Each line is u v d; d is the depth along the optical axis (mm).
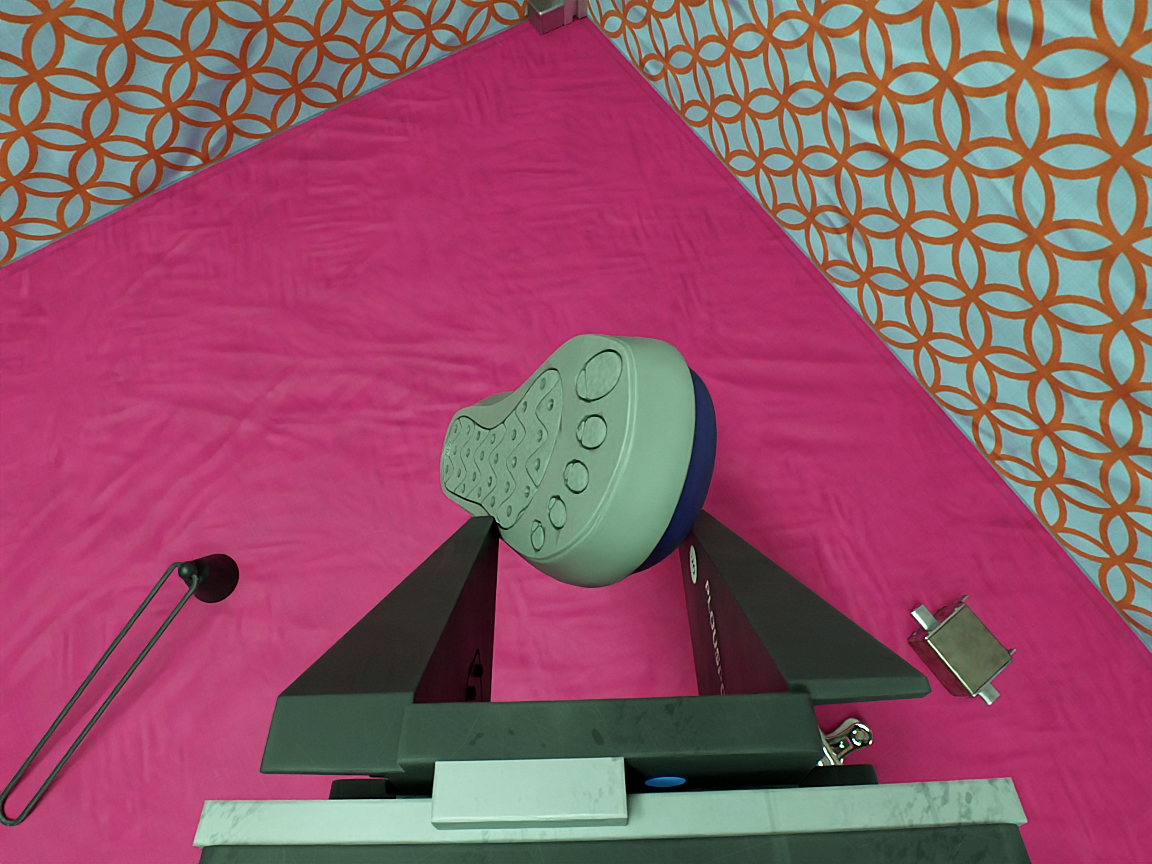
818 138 537
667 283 616
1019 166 405
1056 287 425
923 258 509
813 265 625
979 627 486
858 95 481
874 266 559
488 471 193
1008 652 481
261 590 518
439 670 107
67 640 503
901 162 480
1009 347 482
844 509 546
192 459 553
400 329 597
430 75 700
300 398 573
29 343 588
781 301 612
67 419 564
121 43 520
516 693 495
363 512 540
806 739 80
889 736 487
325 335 594
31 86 507
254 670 498
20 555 524
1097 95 346
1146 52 317
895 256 532
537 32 723
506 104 688
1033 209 411
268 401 572
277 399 573
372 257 622
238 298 606
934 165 457
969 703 495
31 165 556
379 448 559
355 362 585
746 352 593
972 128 418
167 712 487
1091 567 520
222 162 659
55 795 466
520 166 660
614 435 140
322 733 88
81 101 538
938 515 545
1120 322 400
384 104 686
